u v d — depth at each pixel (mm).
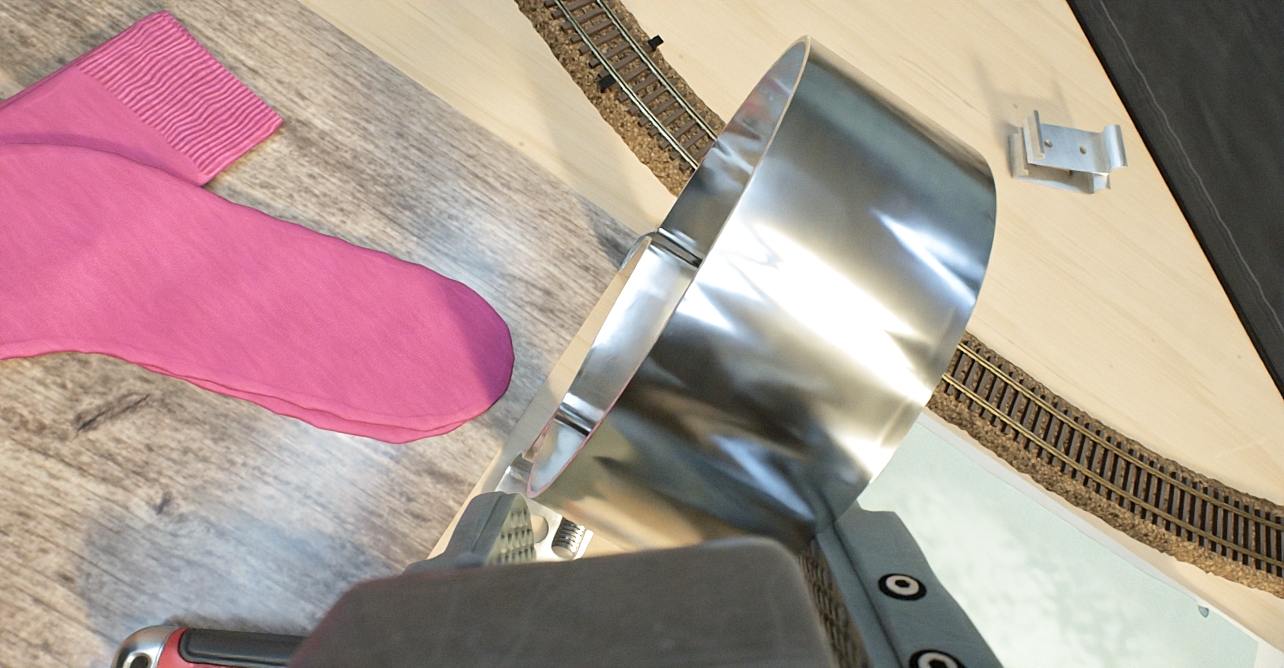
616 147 291
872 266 98
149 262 228
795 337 96
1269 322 362
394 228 257
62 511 210
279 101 257
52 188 222
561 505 122
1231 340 357
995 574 261
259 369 229
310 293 239
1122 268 349
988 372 304
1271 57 418
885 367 98
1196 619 281
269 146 252
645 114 290
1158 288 353
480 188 270
